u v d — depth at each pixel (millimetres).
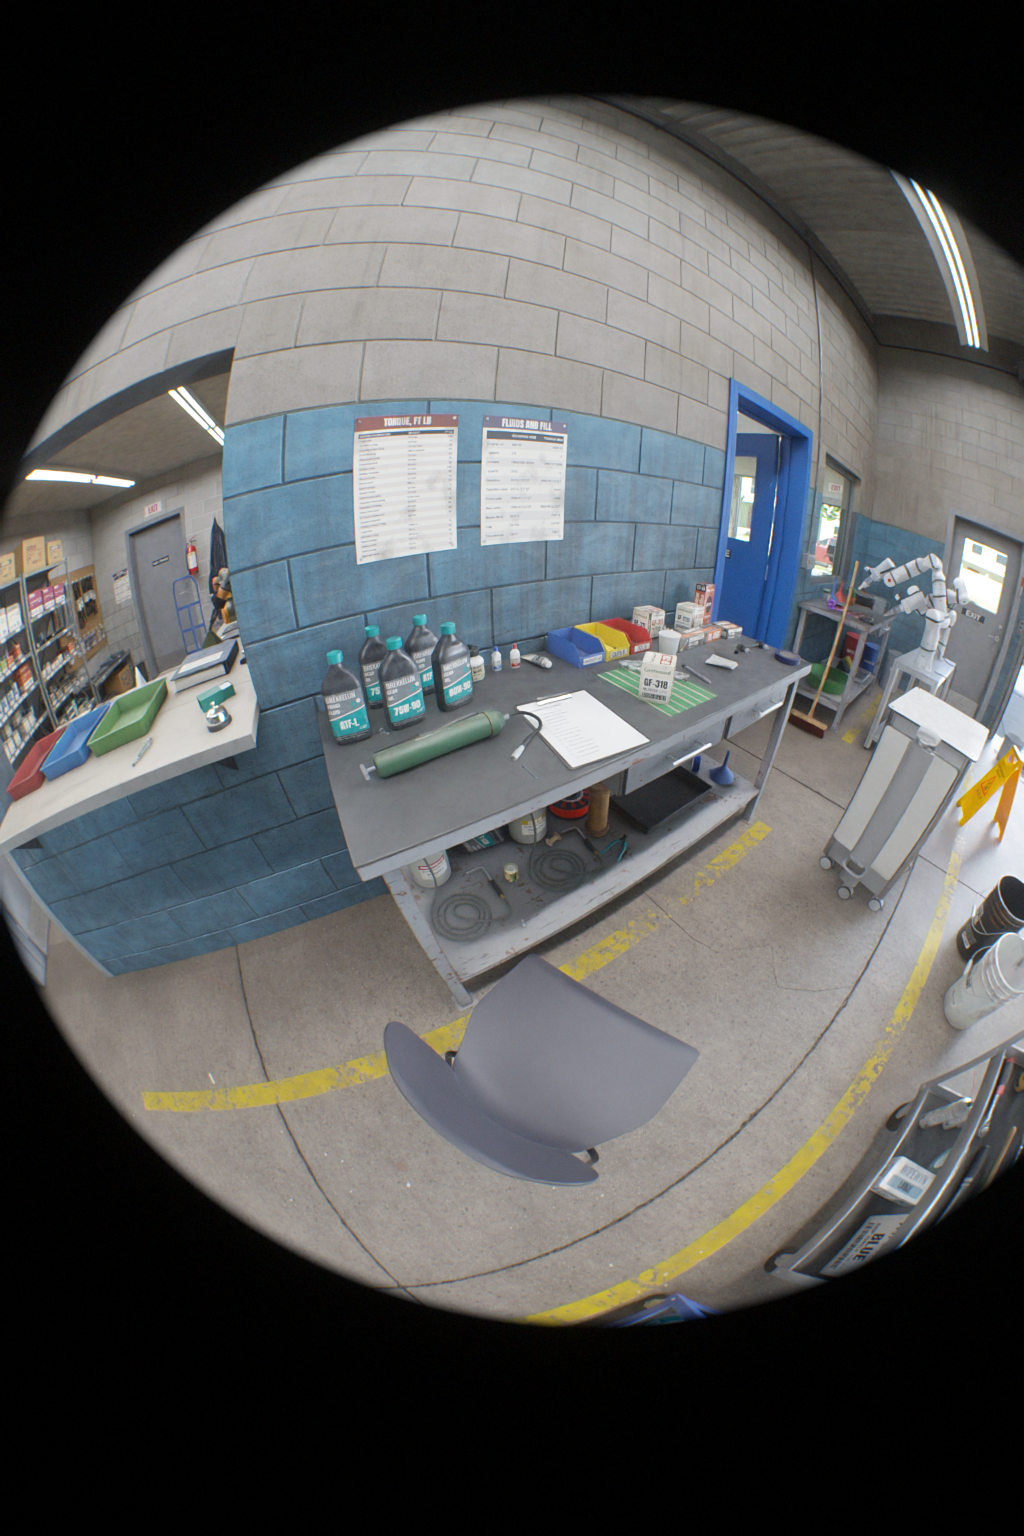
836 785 2181
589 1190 483
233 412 472
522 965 824
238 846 925
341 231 269
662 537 1575
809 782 2212
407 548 988
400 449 834
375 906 1358
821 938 1285
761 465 2278
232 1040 609
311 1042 763
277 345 438
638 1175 532
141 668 2741
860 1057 773
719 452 1554
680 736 1040
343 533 852
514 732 976
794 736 2673
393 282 506
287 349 468
